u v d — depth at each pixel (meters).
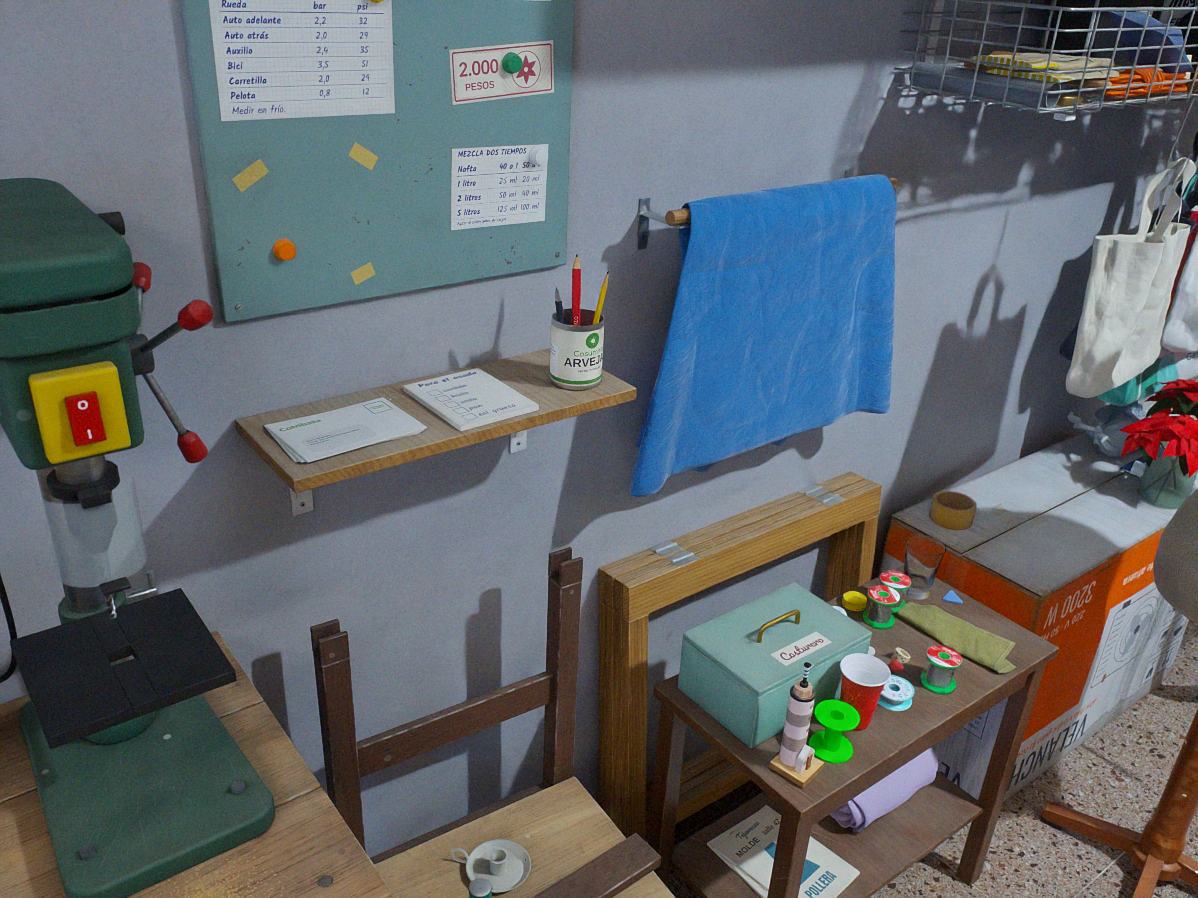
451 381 1.396
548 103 1.363
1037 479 2.477
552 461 1.645
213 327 1.218
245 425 1.265
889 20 1.718
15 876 1.018
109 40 1.036
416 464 1.481
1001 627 1.943
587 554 1.784
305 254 1.239
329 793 1.525
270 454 1.201
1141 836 2.197
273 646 1.454
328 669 1.394
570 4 1.324
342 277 1.280
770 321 1.659
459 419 1.290
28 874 1.021
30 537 1.184
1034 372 2.527
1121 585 2.275
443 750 1.757
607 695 1.900
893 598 1.906
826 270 1.694
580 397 1.387
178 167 1.124
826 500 2.060
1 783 1.124
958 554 2.168
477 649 1.710
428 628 1.623
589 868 1.581
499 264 1.417
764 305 1.635
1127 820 2.346
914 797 2.090
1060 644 2.186
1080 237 2.401
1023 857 2.237
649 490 1.619
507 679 1.786
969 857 2.138
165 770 1.115
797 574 2.227
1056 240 2.339
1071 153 2.232
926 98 1.858
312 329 1.298
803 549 2.202
